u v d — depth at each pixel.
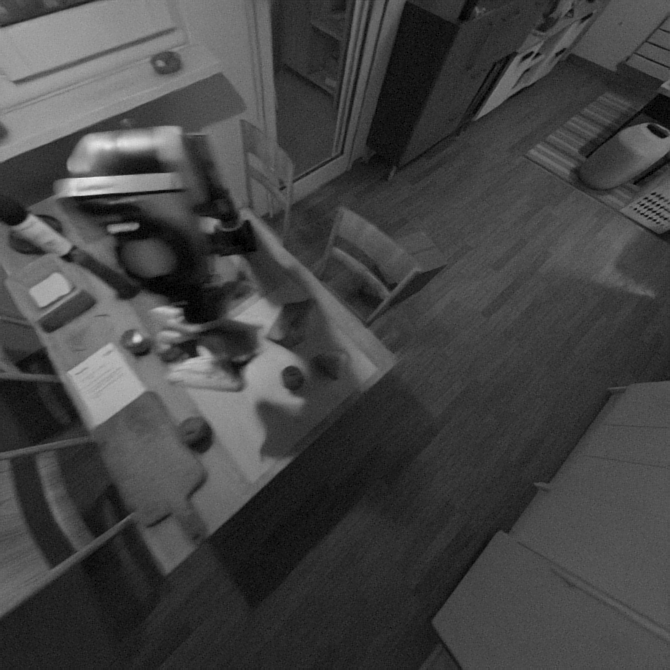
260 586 1.027
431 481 1.172
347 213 0.713
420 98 1.365
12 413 1.248
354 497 1.144
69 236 0.726
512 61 1.644
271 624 0.986
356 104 1.461
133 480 0.494
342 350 0.614
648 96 2.293
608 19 2.217
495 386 1.336
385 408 1.286
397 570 1.052
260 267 0.698
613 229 1.739
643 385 1.190
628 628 0.627
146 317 0.638
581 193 1.859
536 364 1.383
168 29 0.759
